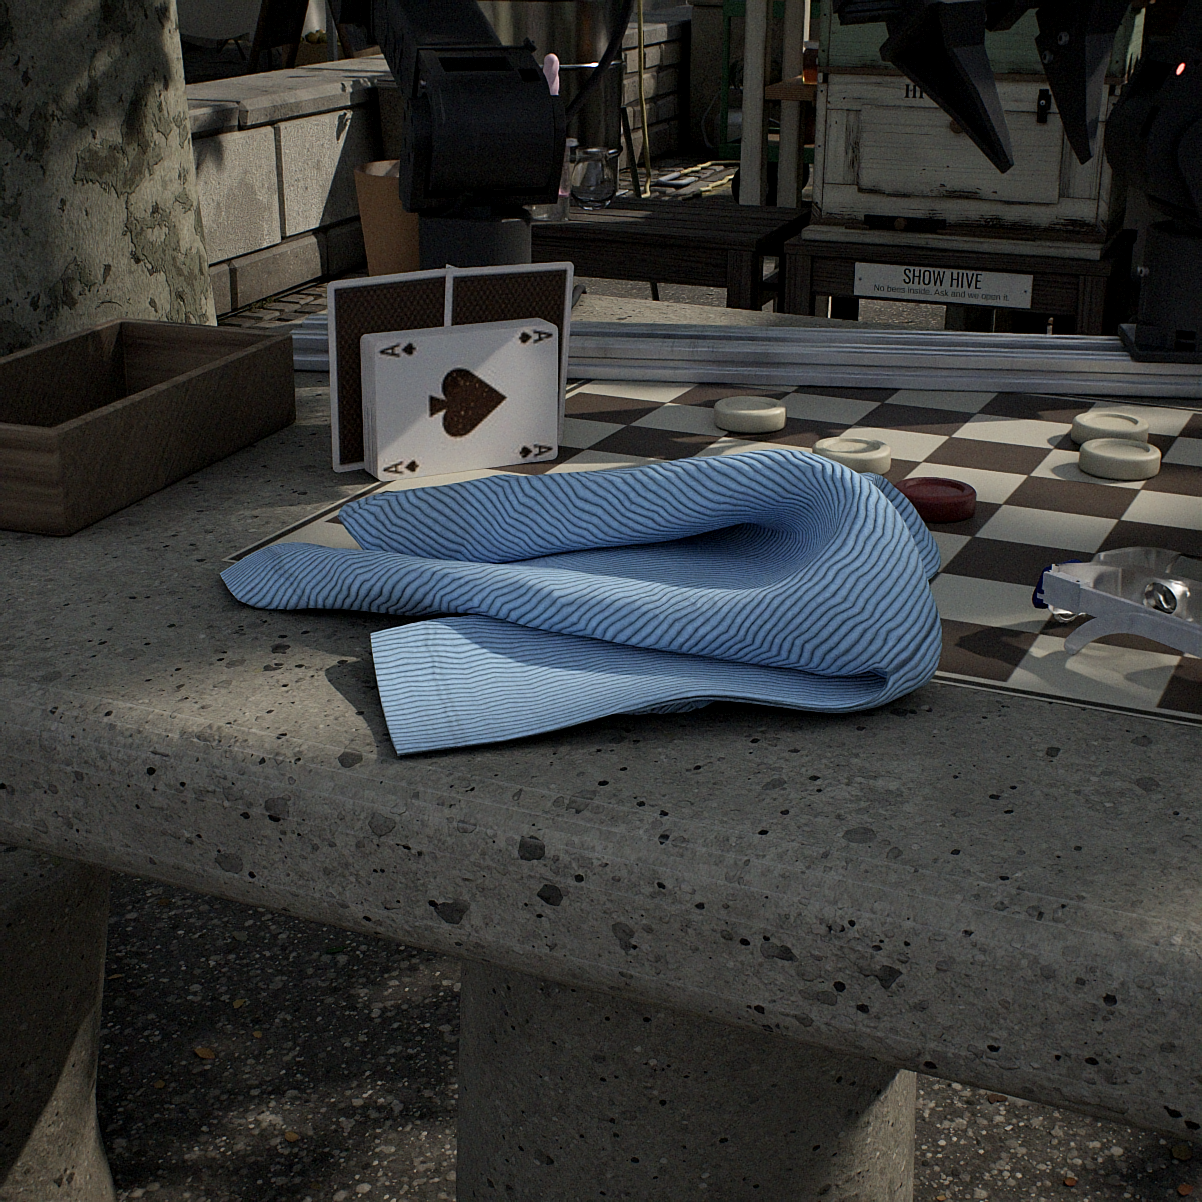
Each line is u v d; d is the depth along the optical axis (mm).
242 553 780
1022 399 1025
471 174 1012
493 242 1039
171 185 3083
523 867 568
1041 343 1065
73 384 949
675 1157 897
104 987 1872
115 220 3014
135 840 630
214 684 653
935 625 634
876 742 613
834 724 626
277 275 4972
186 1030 1803
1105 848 547
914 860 539
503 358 882
